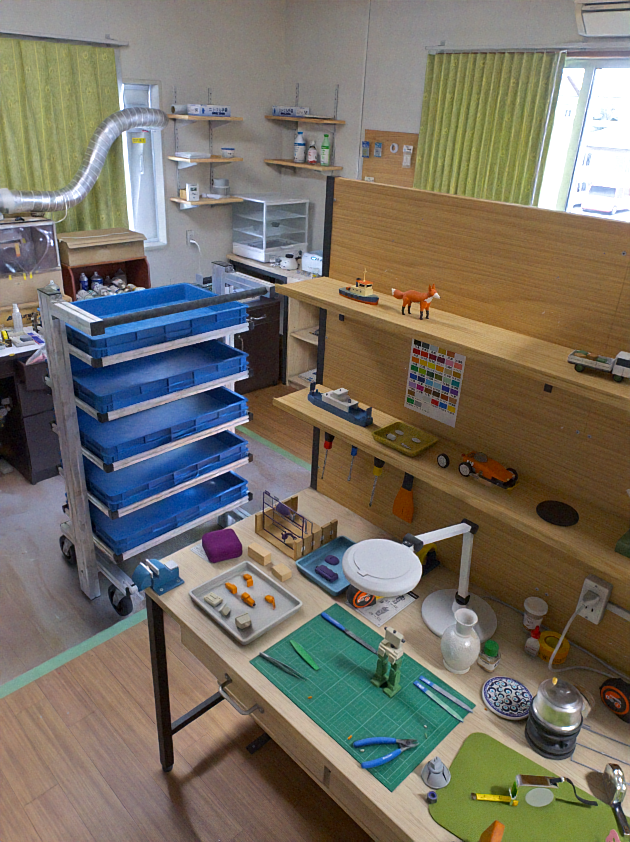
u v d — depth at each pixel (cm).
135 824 172.4
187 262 427.0
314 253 404.9
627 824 104.6
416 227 140.5
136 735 196.2
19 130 324.3
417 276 144.0
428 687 128.4
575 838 102.8
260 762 190.2
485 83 326.7
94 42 336.0
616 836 100.2
